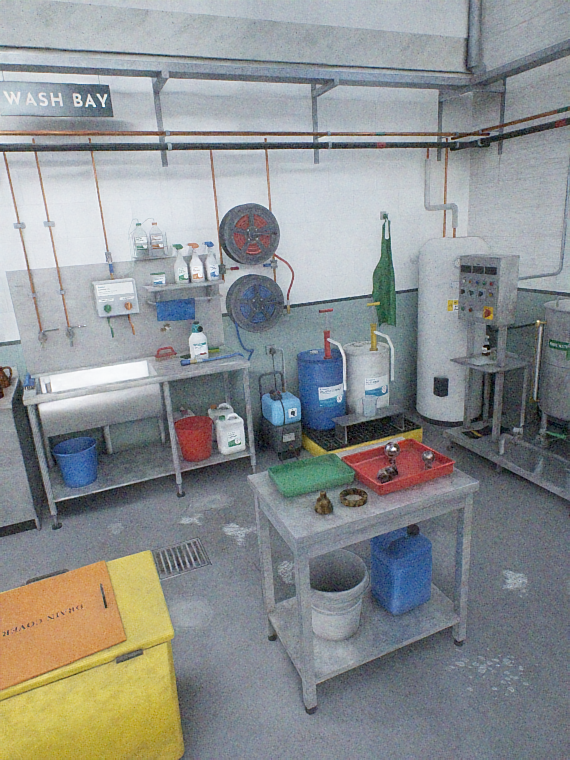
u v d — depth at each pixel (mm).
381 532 1832
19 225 3260
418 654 2150
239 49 3517
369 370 4143
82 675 1499
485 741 1779
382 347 4294
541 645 2154
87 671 1502
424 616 2142
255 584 2638
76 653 1508
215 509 3371
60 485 3416
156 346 3828
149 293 3712
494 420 3685
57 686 1476
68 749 1550
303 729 1865
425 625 2095
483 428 3964
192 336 3590
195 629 2367
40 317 3468
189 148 3377
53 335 3528
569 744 1750
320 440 3968
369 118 4063
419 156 4325
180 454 3767
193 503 3464
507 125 3852
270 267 4046
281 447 3893
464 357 3845
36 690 1453
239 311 3842
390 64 3974
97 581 1817
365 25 3866
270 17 3586
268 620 2231
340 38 3771
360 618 2155
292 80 3494
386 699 1959
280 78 3427
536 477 3213
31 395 3061
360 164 4131
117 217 3517
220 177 3722
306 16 3680
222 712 1951
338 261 4269
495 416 3669
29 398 3007
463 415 4349
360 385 4197
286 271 4108
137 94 3380
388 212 4341
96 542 3095
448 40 4117
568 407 3220
